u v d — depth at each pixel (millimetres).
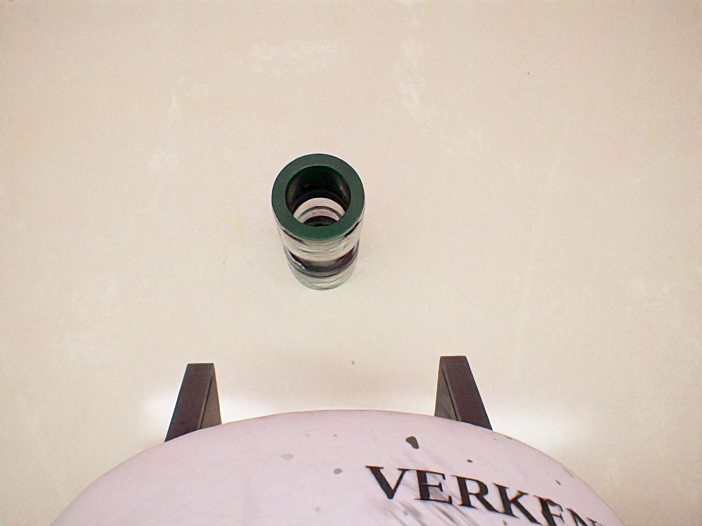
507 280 184
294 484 55
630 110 201
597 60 206
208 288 182
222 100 200
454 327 180
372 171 194
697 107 201
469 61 205
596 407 174
